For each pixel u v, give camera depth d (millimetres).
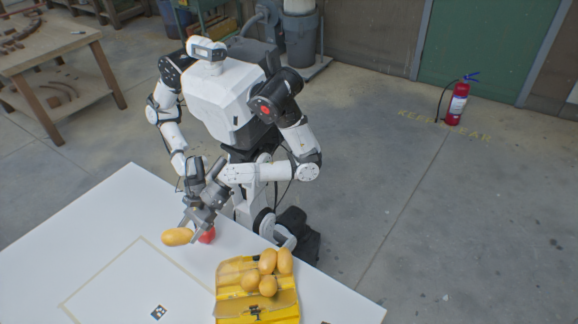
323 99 3511
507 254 2120
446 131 3016
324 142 3013
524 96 3095
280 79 1031
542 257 2091
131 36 5059
